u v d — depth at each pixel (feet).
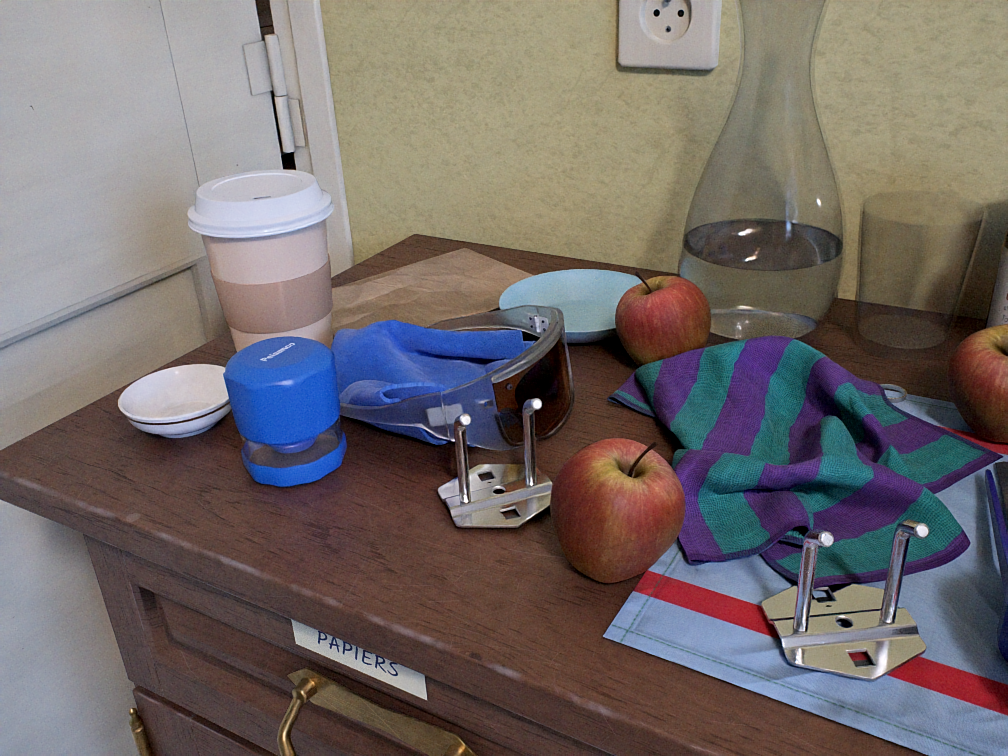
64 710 2.793
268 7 14.237
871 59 2.097
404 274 2.601
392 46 2.720
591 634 1.318
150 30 2.558
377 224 3.039
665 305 1.884
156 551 1.606
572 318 2.258
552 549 1.491
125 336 2.721
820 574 1.374
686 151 2.403
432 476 1.695
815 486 1.523
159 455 1.806
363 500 1.637
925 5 2.002
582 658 1.278
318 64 2.851
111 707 2.948
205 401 1.965
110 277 2.598
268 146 3.015
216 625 1.791
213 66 2.763
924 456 1.663
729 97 2.290
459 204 2.838
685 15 2.251
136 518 1.623
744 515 1.501
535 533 1.530
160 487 1.706
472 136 2.711
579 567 1.390
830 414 1.775
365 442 1.812
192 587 1.731
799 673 1.231
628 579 1.418
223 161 2.865
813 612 1.308
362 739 1.696
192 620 1.821
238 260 1.904
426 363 1.981
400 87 2.766
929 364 1.990
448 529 1.551
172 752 2.085
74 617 2.755
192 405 1.953
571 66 2.464
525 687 1.255
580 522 1.321
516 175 2.692
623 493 1.302
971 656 1.246
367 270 2.655
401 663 1.379
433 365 1.979
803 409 1.803
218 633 1.788
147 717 2.074
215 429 1.885
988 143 2.052
